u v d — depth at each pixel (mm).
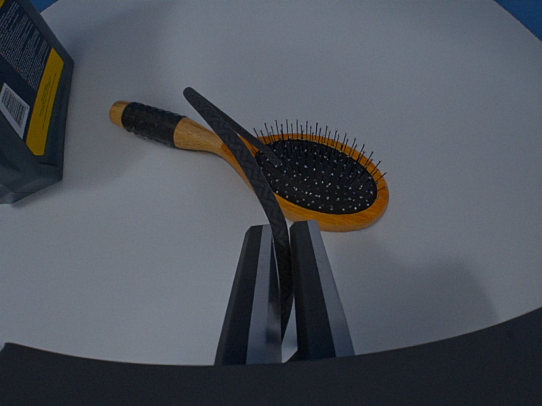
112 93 240
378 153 207
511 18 273
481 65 238
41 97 200
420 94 225
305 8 268
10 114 160
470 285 171
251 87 233
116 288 181
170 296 178
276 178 177
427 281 174
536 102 222
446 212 189
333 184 177
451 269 175
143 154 215
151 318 173
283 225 84
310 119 219
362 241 185
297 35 253
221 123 86
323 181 177
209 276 182
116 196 204
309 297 56
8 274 185
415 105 221
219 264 184
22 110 175
